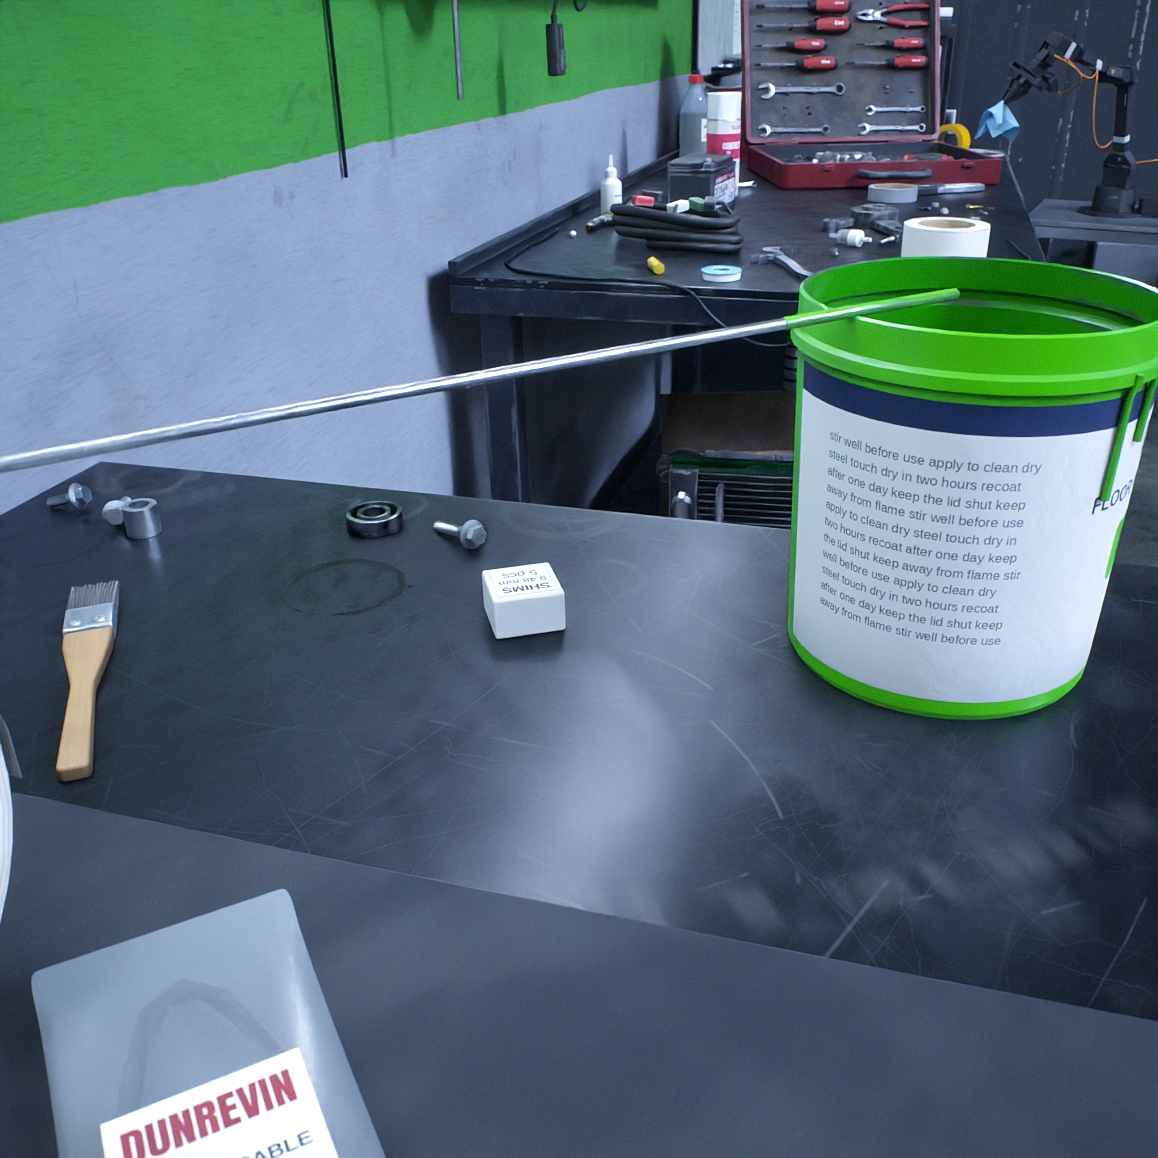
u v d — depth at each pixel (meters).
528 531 0.771
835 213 1.987
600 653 0.620
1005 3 3.953
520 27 1.808
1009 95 3.163
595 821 0.490
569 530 0.771
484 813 0.497
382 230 1.432
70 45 0.881
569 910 0.436
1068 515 0.500
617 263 1.612
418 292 1.558
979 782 0.509
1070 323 0.589
